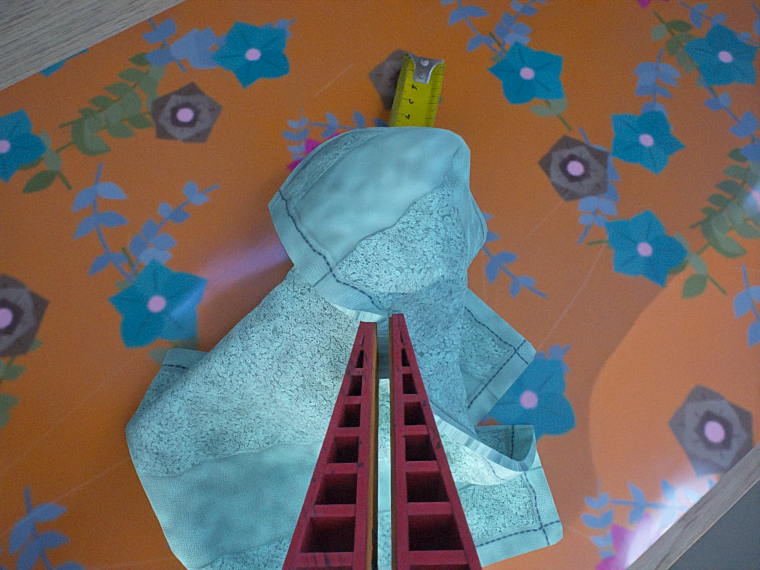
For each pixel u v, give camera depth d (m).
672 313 0.280
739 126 0.319
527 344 0.267
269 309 0.192
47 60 0.310
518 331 0.273
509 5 0.339
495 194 0.297
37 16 0.320
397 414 0.140
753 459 0.261
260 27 0.324
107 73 0.308
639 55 0.332
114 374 0.256
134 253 0.275
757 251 0.294
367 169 0.186
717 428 0.263
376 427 0.149
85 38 0.316
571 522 0.246
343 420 0.144
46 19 0.319
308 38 0.323
